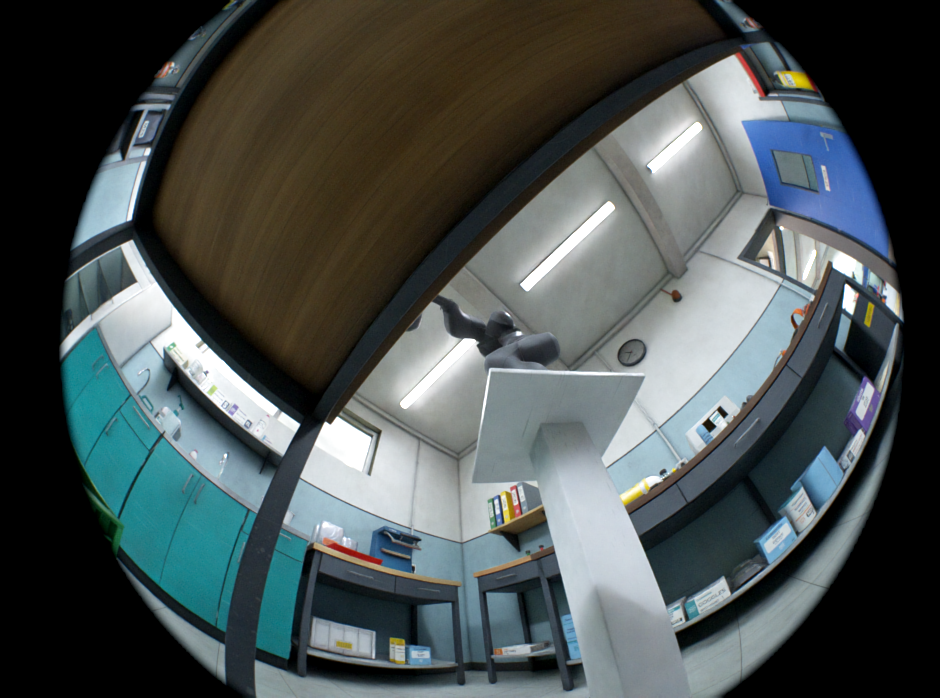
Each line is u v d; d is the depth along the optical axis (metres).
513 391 0.458
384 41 0.172
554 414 0.497
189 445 0.930
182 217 0.222
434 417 3.073
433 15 0.153
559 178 1.934
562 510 0.355
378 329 0.340
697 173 1.838
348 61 0.181
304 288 0.346
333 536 1.229
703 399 1.484
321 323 0.377
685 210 2.069
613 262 2.342
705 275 2.004
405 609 1.333
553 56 0.206
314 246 0.318
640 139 1.713
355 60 0.183
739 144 1.295
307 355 0.401
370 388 2.795
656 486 0.906
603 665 0.118
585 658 0.153
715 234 2.076
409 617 1.283
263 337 0.374
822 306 0.451
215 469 1.035
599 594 0.205
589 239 2.219
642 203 1.908
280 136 0.222
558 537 0.347
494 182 0.307
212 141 0.174
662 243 2.115
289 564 0.742
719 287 1.795
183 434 0.922
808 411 0.657
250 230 0.283
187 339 1.302
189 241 0.252
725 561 0.657
